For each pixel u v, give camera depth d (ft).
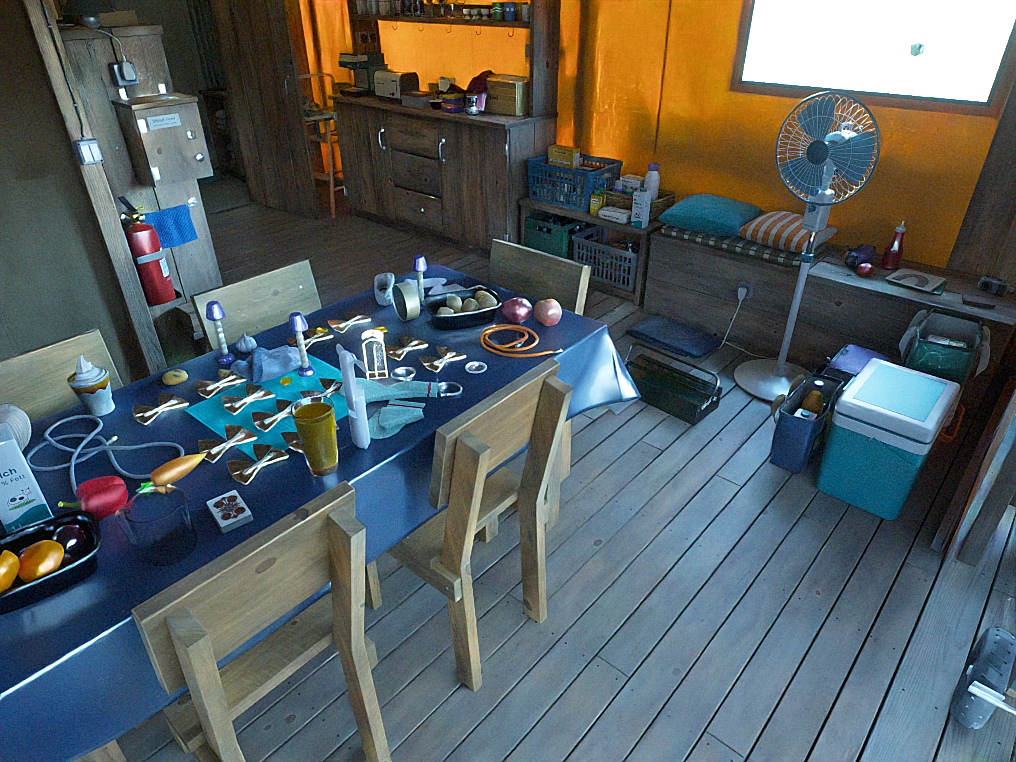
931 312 8.547
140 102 7.384
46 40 6.540
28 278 7.234
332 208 17.045
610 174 12.934
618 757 5.339
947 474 8.378
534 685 5.885
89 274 7.664
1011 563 7.031
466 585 5.214
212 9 15.860
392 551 5.566
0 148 6.656
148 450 4.707
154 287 8.121
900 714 5.622
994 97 9.007
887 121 9.939
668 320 11.612
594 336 6.182
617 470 8.404
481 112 13.547
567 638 6.296
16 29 6.410
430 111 13.702
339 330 6.218
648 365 9.978
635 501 7.910
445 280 7.221
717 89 11.404
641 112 12.503
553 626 6.413
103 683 3.499
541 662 6.080
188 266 8.872
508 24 12.549
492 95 13.212
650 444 8.857
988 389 10.050
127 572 3.746
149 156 7.558
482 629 6.392
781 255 10.166
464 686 5.883
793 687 5.844
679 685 5.878
